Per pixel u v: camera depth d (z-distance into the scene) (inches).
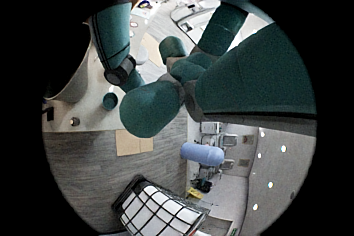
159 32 53.25
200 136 119.67
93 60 8.15
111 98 13.60
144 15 12.61
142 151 50.31
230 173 144.19
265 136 75.52
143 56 30.33
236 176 132.97
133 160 45.00
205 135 135.54
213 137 116.62
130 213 21.30
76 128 7.49
